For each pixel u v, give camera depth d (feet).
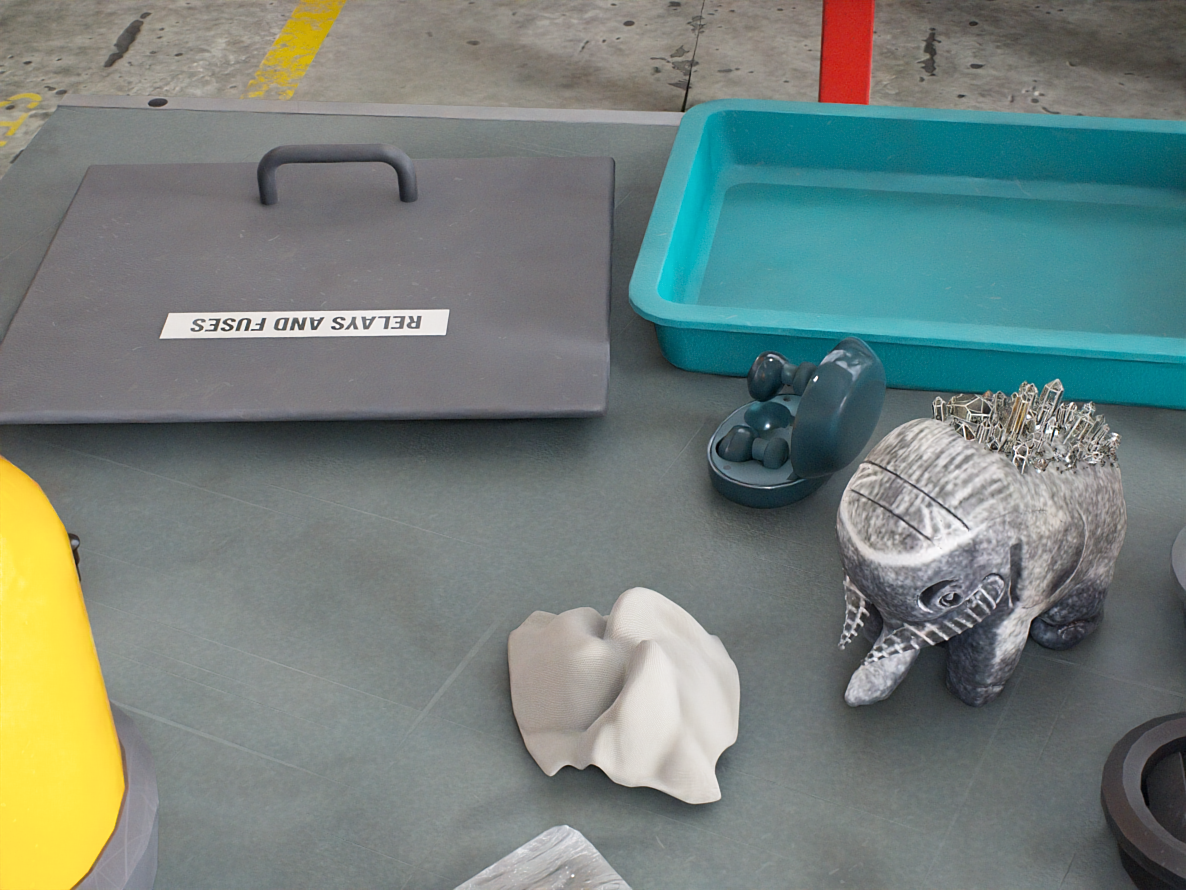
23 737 1.285
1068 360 2.283
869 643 2.000
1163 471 2.225
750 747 1.883
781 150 2.786
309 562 2.135
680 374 2.418
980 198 2.737
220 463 2.292
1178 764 1.756
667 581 2.091
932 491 1.766
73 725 1.340
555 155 2.910
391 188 2.703
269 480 2.262
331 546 2.157
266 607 2.075
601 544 2.146
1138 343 2.238
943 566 1.763
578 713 1.843
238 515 2.209
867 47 8.538
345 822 1.818
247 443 2.324
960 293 2.530
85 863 1.386
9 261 2.698
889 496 1.782
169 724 1.933
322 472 2.271
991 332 2.266
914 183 2.765
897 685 1.915
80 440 2.339
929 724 1.901
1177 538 2.006
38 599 1.278
